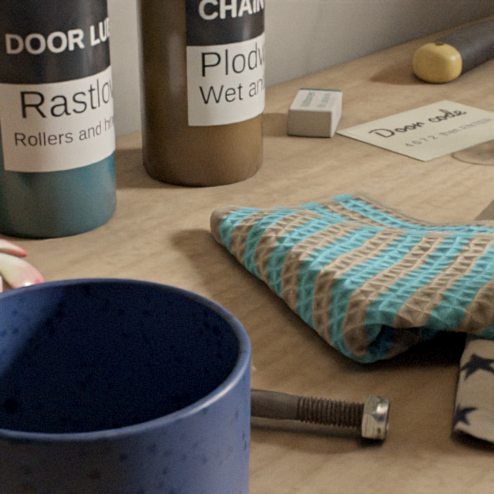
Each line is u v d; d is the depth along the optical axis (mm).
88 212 563
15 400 333
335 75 824
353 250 500
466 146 679
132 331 334
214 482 280
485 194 611
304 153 672
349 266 475
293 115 695
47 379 337
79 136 545
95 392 342
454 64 792
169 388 335
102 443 257
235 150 619
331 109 691
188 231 569
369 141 689
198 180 620
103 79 549
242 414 286
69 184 552
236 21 591
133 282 328
